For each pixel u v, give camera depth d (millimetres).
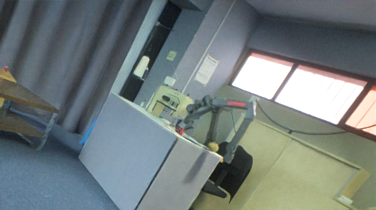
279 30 4096
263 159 3652
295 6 3597
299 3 3487
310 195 3203
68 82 4472
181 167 2845
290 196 3351
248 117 2564
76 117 4745
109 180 3306
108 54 4472
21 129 3249
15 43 4032
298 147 3398
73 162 3749
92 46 4499
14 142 3378
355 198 3066
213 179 3797
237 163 3512
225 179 3677
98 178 3470
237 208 3770
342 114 3407
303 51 3787
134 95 4789
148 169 2874
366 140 3100
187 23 4289
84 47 4325
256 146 3755
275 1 3732
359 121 3235
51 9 4067
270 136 3647
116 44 4523
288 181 3401
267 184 3573
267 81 4183
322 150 3184
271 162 3570
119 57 4655
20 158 3066
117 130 3391
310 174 3246
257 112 4083
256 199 3634
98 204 2998
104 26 4421
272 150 3592
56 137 4354
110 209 3032
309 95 3721
